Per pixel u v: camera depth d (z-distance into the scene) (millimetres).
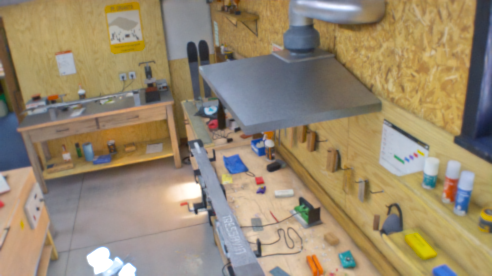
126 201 4369
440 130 1295
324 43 2080
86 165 4836
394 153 1590
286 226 2256
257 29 3213
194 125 3761
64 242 3738
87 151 4886
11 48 4514
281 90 1694
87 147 4867
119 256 3503
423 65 1344
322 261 1963
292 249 2069
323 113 1565
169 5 4914
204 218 3962
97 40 4772
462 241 1266
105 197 4482
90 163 4880
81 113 4493
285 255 2031
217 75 2157
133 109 4524
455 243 1304
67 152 4887
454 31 1161
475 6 1046
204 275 3212
